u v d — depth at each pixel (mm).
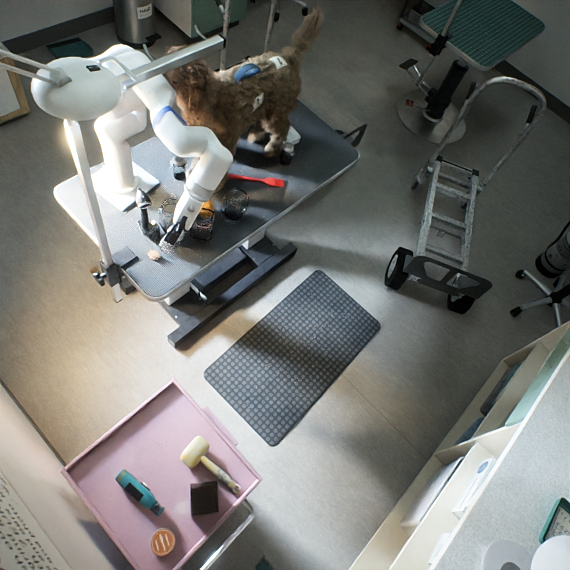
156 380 2303
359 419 2420
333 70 3783
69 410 2157
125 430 1402
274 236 2869
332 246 2923
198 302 2465
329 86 3675
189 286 2441
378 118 3610
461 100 3944
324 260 2859
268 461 2228
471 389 2638
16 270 2428
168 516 1317
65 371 2236
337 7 4241
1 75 2607
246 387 2370
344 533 2144
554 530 1455
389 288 2858
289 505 2154
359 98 3679
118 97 1029
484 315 2907
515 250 3231
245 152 2020
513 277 3108
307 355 2523
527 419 1633
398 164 3406
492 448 1927
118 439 1387
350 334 2639
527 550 1417
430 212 2857
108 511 1294
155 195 1815
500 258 3166
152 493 1337
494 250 3190
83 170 1194
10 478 920
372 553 2039
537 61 4010
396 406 2496
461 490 1859
